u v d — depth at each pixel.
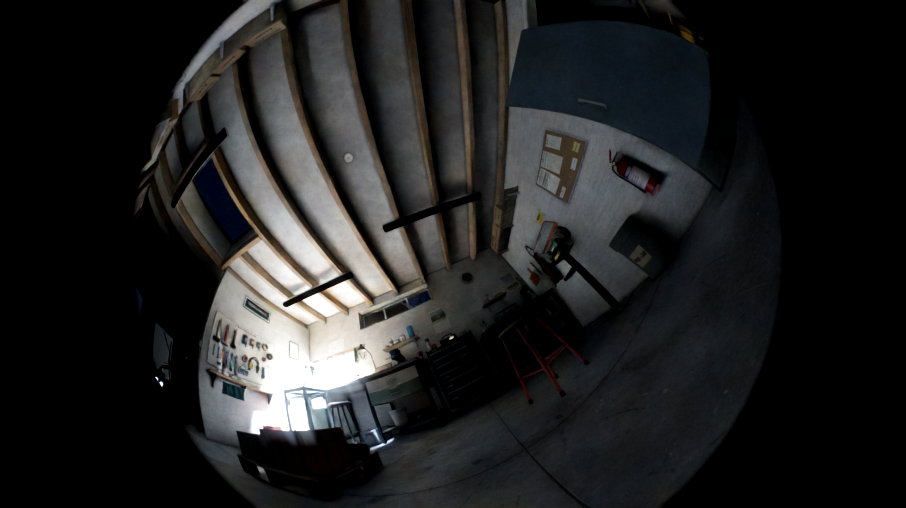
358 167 1.647
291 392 1.004
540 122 1.506
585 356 0.891
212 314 0.597
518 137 1.916
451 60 1.222
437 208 2.304
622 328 0.733
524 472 0.204
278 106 0.728
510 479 0.195
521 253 2.995
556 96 0.944
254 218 1.150
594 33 0.351
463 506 0.122
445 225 2.880
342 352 2.363
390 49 0.914
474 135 2.025
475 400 1.899
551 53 0.754
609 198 1.202
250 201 1.063
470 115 1.681
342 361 2.288
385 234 2.427
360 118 1.308
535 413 0.593
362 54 0.837
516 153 2.096
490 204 3.042
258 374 0.953
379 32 0.719
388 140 1.615
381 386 1.574
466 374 1.805
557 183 1.705
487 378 1.748
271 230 1.426
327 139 1.268
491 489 0.175
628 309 0.909
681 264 0.457
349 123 1.285
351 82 1.003
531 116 1.562
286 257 1.680
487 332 2.102
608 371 0.463
